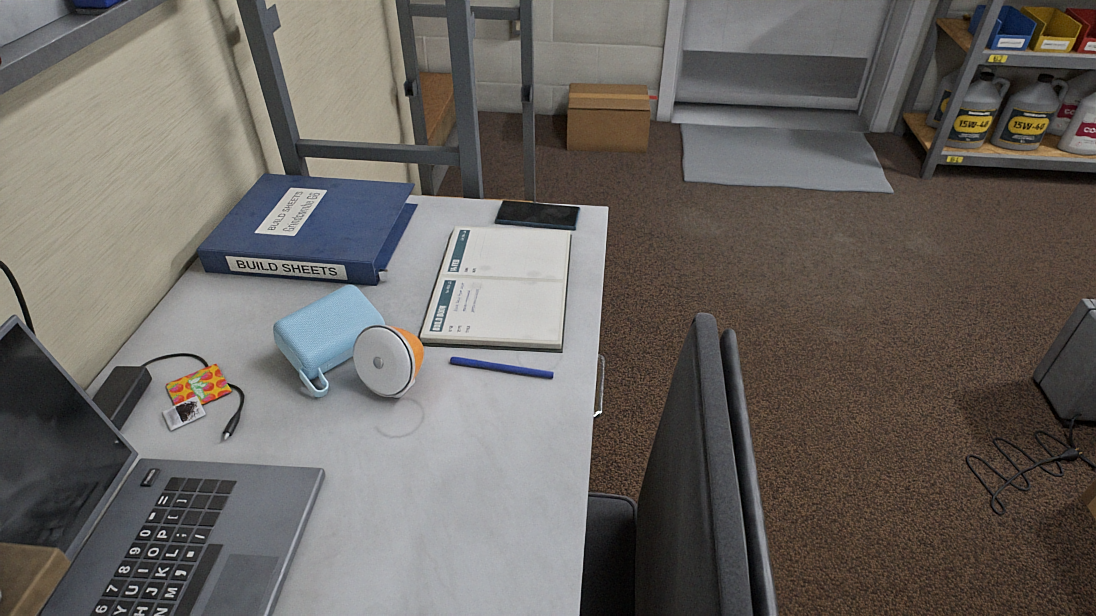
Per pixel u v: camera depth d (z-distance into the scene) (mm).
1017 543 1615
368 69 1939
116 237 990
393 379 901
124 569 725
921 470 1772
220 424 899
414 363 898
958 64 3048
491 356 1002
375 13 1964
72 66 888
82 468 752
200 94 1165
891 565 1569
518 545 771
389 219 1191
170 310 1072
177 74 1101
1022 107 2781
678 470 789
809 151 3103
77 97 900
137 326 1048
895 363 2072
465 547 768
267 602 701
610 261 2452
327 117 1686
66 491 730
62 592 707
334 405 926
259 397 936
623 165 2994
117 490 820
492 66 3252
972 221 2682
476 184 1366
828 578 1543
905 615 1480
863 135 3225
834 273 2413
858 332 2177
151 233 1065
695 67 3367
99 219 954
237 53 1269
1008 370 2055
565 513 803
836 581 1537
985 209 2751
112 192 975
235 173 1291
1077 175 2973
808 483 1737
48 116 856
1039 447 1834
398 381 901
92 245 944
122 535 757
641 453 1803
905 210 2738
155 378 961
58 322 895
